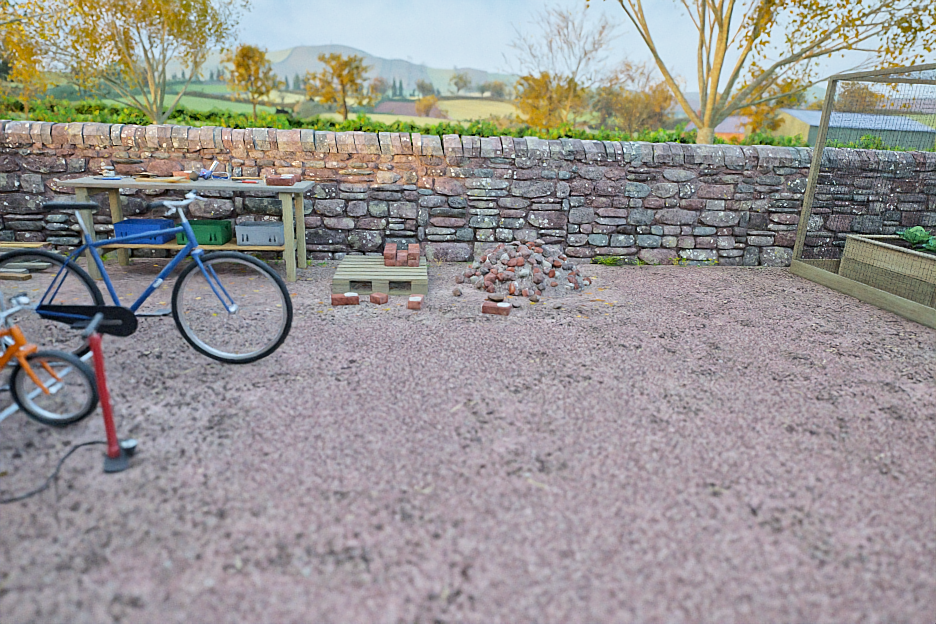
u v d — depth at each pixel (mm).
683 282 5714
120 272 5368
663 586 1868
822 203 6449
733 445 2730
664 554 2003
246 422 2784
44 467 2378
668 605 1791
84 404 2901
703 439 2781
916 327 4576
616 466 2525
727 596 1837
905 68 4853
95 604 1723
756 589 1867
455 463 2510
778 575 1932
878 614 1784
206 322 4123
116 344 3682
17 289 4746
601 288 5382
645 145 6159
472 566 1919
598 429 2841
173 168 5758
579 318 4516
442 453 2584
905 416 3090
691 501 2308
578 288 5269
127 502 2183
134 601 1733
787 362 3777
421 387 3228
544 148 6042
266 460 2483
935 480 2509
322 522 2111
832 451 2706
